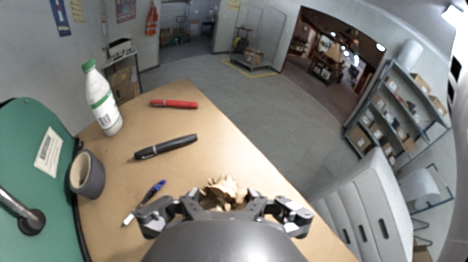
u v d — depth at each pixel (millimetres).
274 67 2829
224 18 2284
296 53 5326
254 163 243
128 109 276
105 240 69
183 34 3631
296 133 1600
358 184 367
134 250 86
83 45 317
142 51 1758
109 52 1008
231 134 278
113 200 130
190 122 282
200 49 3337
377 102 938
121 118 239
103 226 85
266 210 114
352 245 259
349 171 612
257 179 222
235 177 220
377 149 396
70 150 117
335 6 807
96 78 120
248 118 1623
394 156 774
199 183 202
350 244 277
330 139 1665
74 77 295
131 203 143
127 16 924
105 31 741
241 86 2091
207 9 4566
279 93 2177
